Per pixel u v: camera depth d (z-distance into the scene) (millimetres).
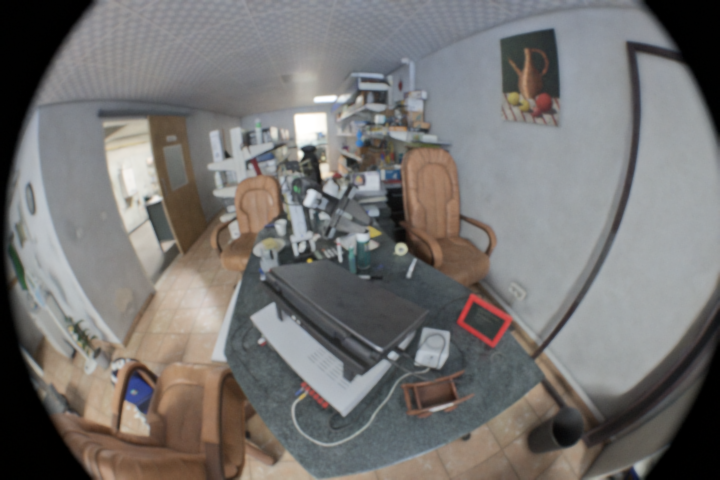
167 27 367
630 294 443
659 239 274
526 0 376
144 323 1184
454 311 697
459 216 1783
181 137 2190
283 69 2035
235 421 515
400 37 1358
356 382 427
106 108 573
